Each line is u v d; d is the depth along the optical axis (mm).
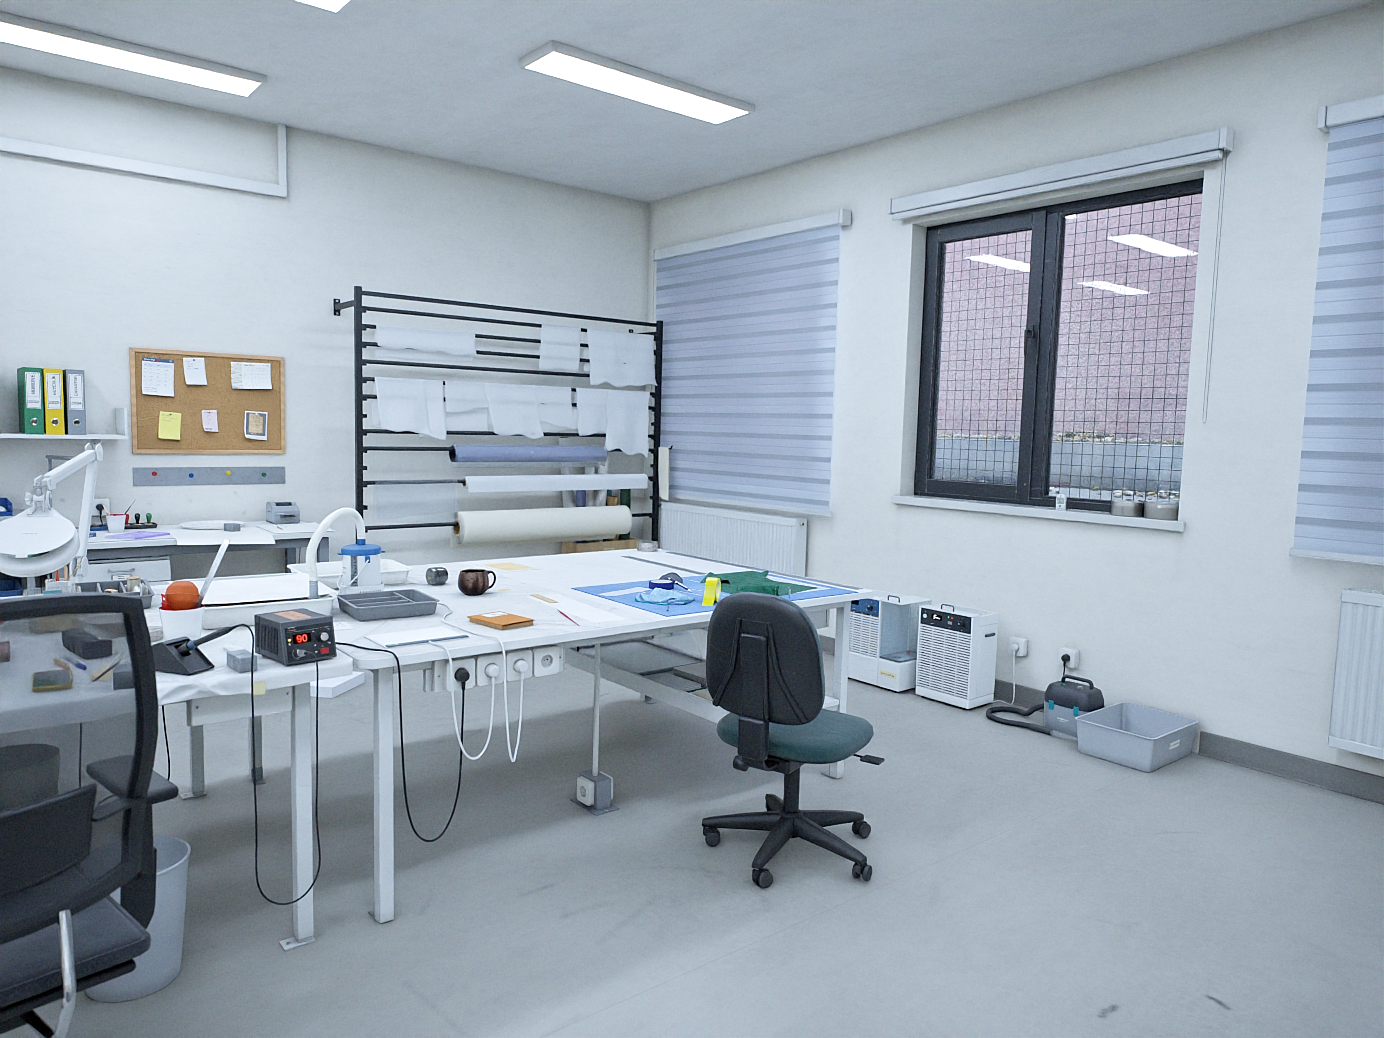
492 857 2953
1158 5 3588
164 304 5066
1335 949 2544
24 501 4754
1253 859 3079
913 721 4455
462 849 3003
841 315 5596
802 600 3375
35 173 4663
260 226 5331
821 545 5793
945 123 4986
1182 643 4148
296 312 5494
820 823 3068
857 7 3672
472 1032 2105
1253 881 2925
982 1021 2192
